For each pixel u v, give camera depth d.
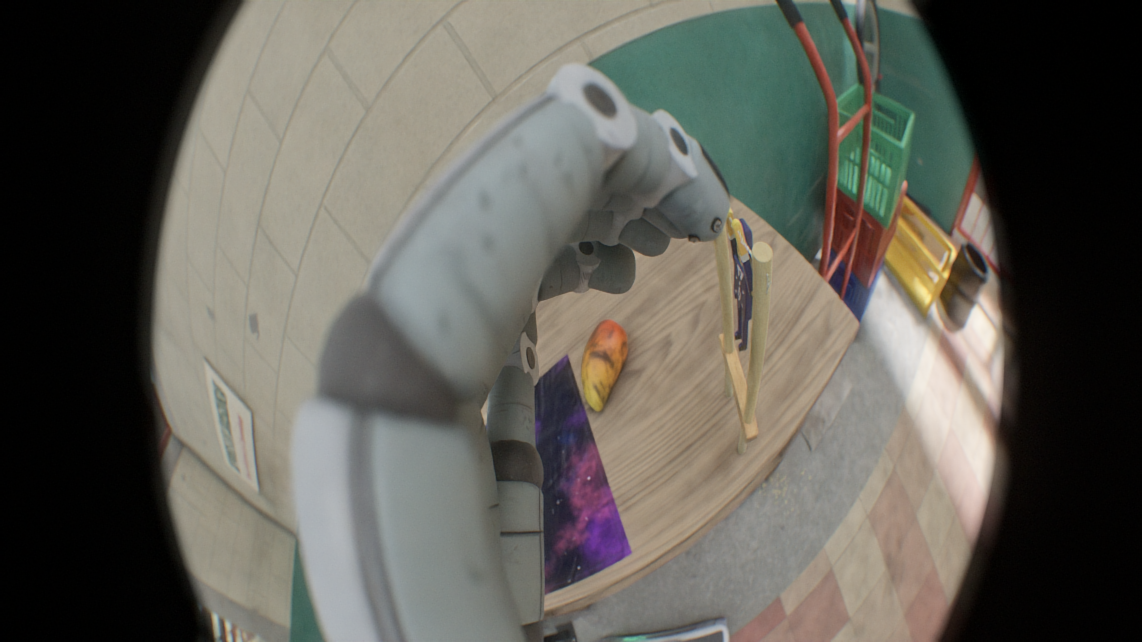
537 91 0.396
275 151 0.164
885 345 0.547
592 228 0.096
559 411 0.469
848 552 0.404
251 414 0.356
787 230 0.808
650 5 0.315
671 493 0.310
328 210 0.324
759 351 0.141
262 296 0.278
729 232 0.144
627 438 0.381
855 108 0.362
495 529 0.066
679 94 0.455
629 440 0.378
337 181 0.308
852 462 0.546
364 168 0.332
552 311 0.605
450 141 0.392
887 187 0.263
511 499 0.083
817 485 0.639
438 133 0.373
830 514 0.542
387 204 0.398
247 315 0.254
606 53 0.379
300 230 0.297
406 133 0.342
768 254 0.098
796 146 0.583
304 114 0.180
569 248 0.114
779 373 0.285
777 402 0.272
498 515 0.074
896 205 0.302
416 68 0.278
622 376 0.434
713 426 0.317
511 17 0.288
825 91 0.173
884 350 0.548
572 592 0.307
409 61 0.263
